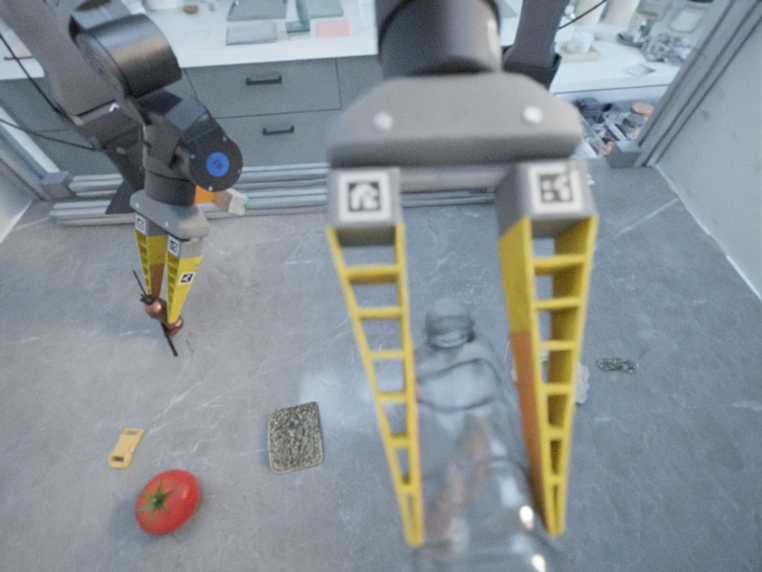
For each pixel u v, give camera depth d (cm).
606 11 148.2
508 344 47.4
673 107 58.9
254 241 59.2
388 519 36.3
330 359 46.7
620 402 42.7
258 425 42.0
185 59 98.7
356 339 48.3
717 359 45.7
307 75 107.4
